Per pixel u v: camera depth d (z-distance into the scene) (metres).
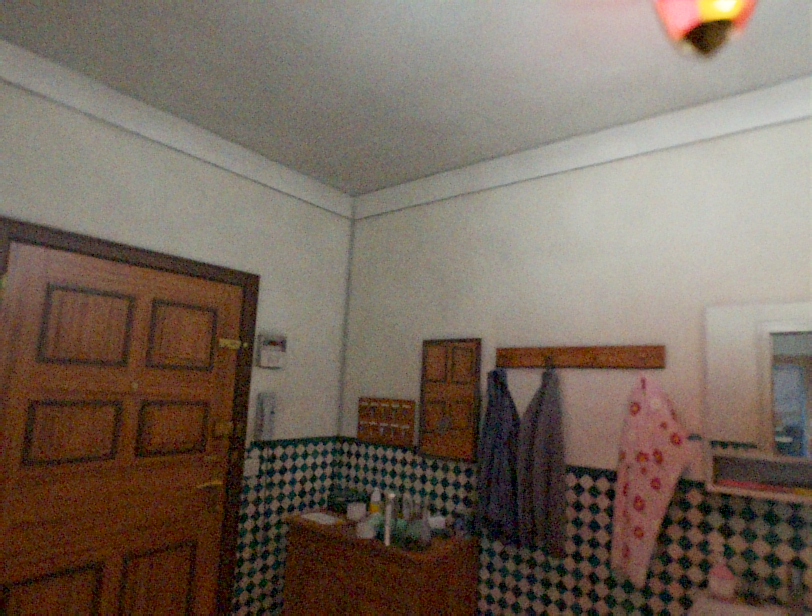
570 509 2.097
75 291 1.883
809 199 1.738
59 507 1.821
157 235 2.144
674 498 1.871
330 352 2.934
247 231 2.508
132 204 2.065
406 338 2.743
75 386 1.876
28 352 1.764
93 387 1.924
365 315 2.951
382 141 2.306
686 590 1.809
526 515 2.029
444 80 1.824
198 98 1.994
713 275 1.889
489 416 2.186
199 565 2.240
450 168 2.570
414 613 1.976
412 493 2.588
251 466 2.462
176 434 2.174
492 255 2.484
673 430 1.797
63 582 1.824
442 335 2.602
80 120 1.920
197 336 2.269
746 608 1.605
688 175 1.986
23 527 1.735
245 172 2.490
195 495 2.238
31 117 1.795
